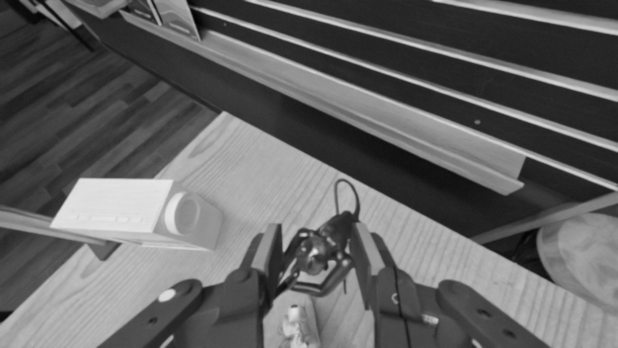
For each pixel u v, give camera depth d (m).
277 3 0.552
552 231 0.590
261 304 0.081
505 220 0.647
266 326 0.325
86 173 1.536
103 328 0.351
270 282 0.090
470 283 0.319
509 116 0.406
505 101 0.392
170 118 1.701
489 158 0.448
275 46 0.660
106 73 2.124
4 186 1.575
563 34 0.289
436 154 0.455
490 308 0.064
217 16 0.725
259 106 1.111
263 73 0.628
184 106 1.748
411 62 0.442
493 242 1.017
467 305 0.065
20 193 1.524
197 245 0.341
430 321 0.069
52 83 2.160
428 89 0.464
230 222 0.411
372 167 0.885
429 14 0.363
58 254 1.264
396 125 0.516
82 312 0.367
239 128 0.523
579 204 0.450
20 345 0.355
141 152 1.567
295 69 0.661
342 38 0.498
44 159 1.657
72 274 0.401
